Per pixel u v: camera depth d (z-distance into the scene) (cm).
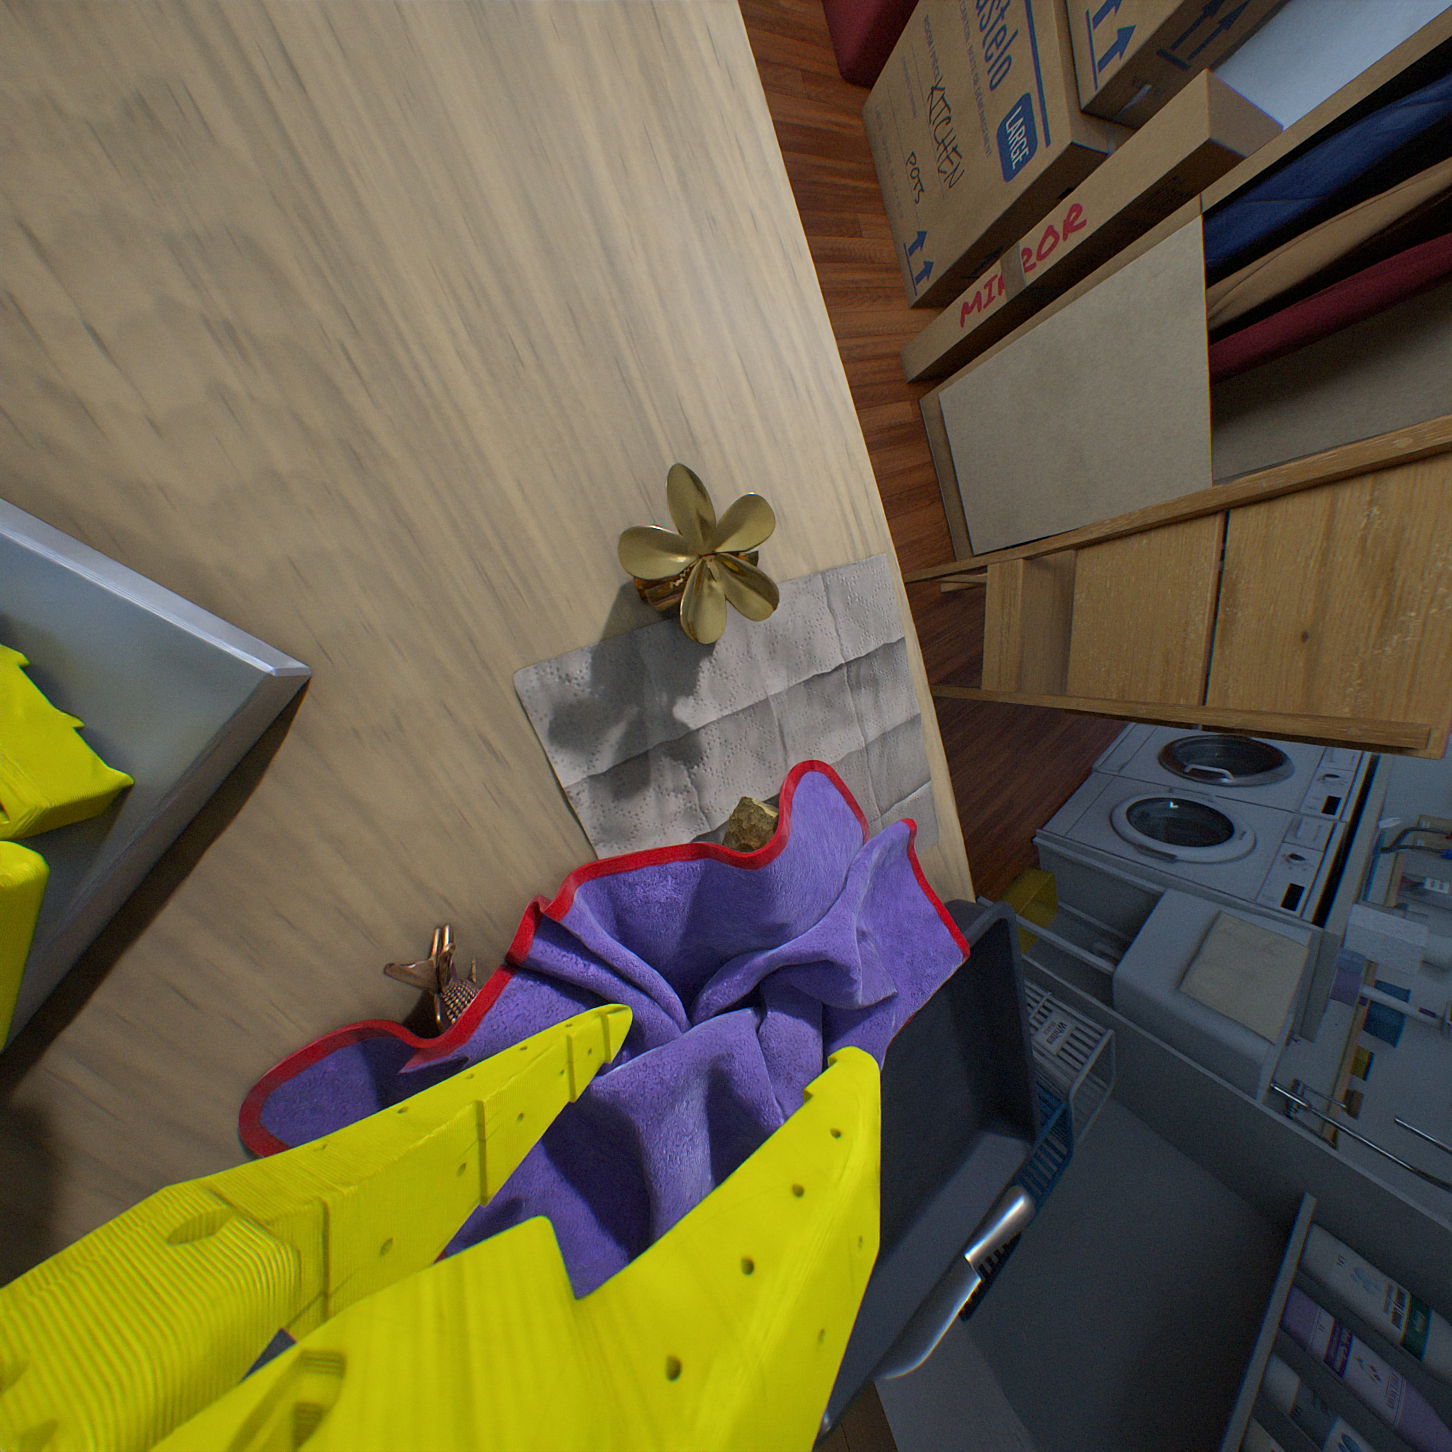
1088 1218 115.9
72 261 7.6
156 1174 9.7
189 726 8.2
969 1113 29.8
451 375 10.9
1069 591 89.4
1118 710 63.1
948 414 109.8
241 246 8.6
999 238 96.8
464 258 10.6
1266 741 175.8
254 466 9.3
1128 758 203.6
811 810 16.6
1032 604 82.7
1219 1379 85.9
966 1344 69.9
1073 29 69.6
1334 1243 82.2
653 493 13.9
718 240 13.7
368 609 10.7
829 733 18.6
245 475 9.2
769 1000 15.9
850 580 18.1
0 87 6.8
